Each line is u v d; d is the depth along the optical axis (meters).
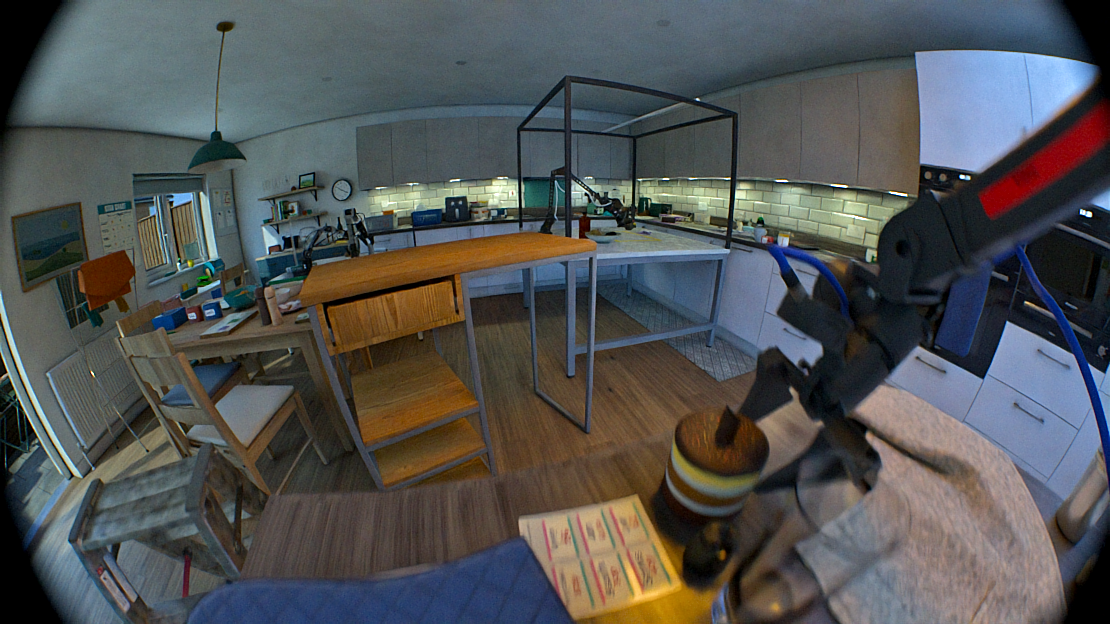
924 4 0.408
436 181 3.239
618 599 0.172
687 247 2.136
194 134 1.617
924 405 0.295
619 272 4.123
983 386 0.612
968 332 0.676
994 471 0.136
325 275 0.835
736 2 1.089
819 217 1.933
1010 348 0.486
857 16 0.785
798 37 1.238
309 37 1.140
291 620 0.094
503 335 2.726
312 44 1.230
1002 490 0.108
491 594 0.147
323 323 0.701
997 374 0.545
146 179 1.175
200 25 0.517
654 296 3.544
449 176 3.262
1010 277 0.478
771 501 0.236
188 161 1.702
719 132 2.339
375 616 0.118
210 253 2.352
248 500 0.445
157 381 0.494
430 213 3.237
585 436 1.565
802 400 0.216
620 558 0.205
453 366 2.223
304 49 1.247
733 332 2.347
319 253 3.015
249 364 2.039
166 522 0.200
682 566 0.192
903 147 0.975
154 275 1.491
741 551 0.195
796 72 1.727
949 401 0.785
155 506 0.209
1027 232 0.054
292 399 1.066
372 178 2.982
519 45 1.889
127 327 0.794
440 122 3.008
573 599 0.173
